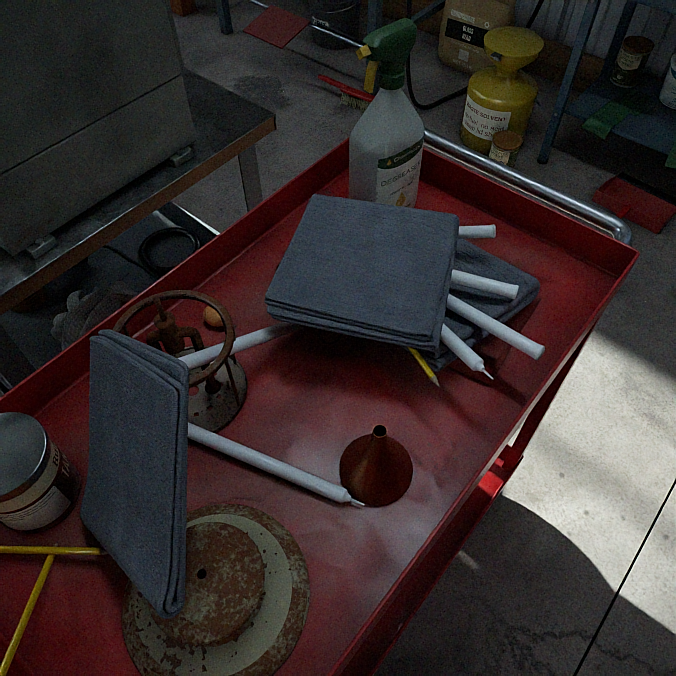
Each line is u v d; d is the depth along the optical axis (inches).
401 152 30.69
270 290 26.51
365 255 27.97
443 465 25.78
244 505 24.76
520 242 33.75
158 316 23.61
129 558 20.21
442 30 98.59
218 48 106.52
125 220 35.50
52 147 30.63
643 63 81.13
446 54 100.88
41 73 28.18
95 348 22.42
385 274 27.24
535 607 51.44
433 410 27.38
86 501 23.30
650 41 80.80
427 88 98.74
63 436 26.66
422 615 51.10
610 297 29.69
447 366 28.80
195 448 26.29
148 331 30.12
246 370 28.71
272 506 24.73
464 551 54.27
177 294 25.81
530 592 52.17
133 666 21.28
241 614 19.98
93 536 24.02
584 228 31.59
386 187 31.91
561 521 55.86
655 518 56.97
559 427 61.67
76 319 45.40
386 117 29.34
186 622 19.65
